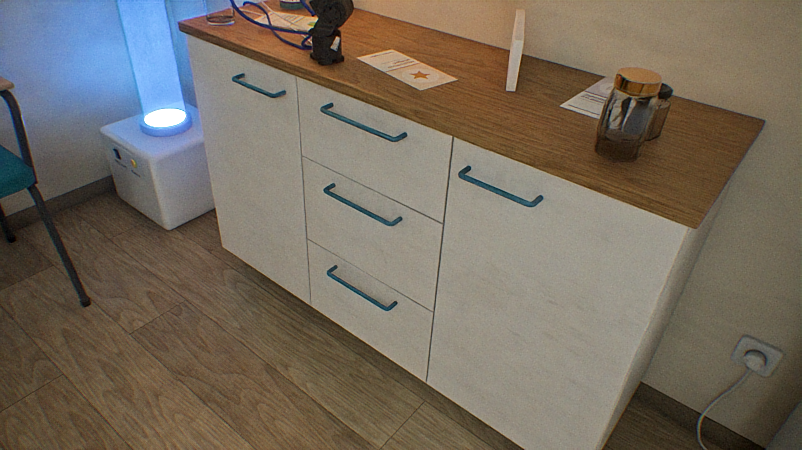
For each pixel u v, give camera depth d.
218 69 1.364
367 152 1.150
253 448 1.328
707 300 1.246
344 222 1.304
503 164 0.946
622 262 0.881
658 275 0.851
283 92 1.229
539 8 1.204
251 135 1.396
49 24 1.806
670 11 1.048
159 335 1.601
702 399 1.363
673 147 0.922
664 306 1.017
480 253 1.069
